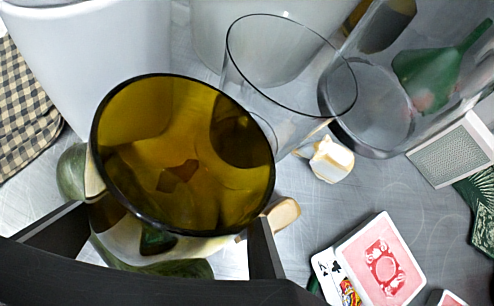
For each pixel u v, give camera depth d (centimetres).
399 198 24.2
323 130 26.6
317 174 23.1
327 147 21.0
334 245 19.6
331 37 35.4
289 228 20.1
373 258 18.4
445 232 22.8
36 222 7.2
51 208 15.3
